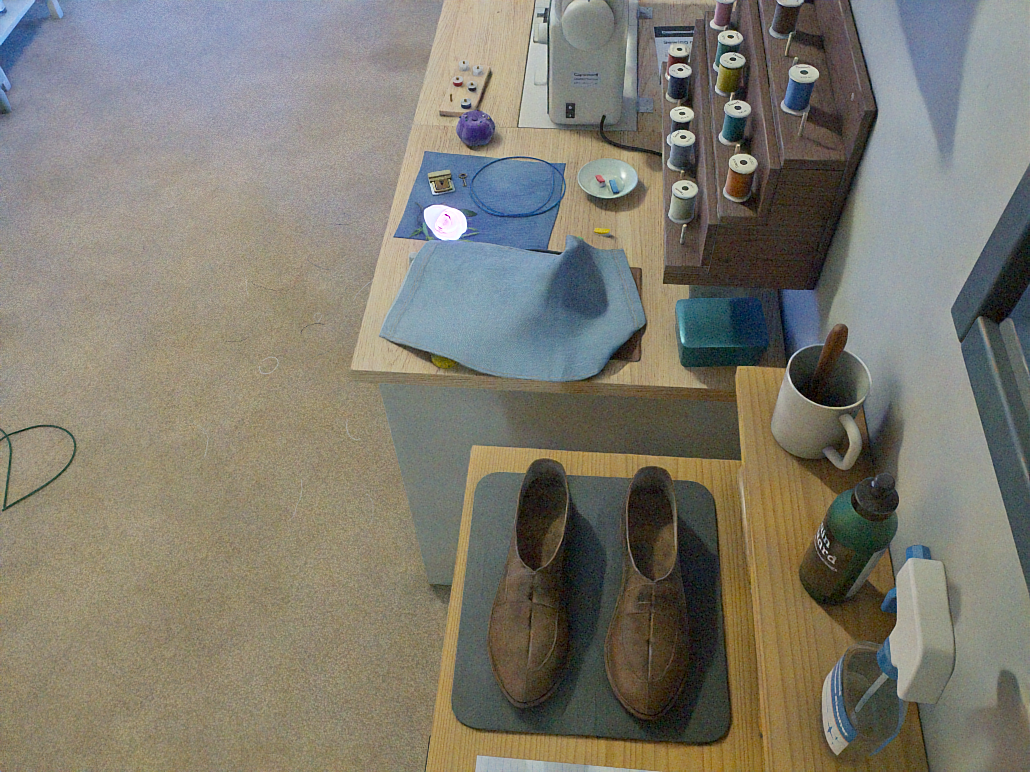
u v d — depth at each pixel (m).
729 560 1.053
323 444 2.085
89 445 2.104
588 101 1.527
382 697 1.723
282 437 2.101
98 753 1.676
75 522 1.979
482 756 0.926
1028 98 0.592
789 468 0.860
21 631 1.827
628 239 1.401
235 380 2.210
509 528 1.082
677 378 1.231
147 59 3.083
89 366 2.252
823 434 0.826
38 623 1.837
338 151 2.744
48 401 2.188
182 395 2.186
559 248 1.393
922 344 0.755
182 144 2.789
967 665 0.638
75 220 2.588
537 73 1.560
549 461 1.048
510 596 0.976
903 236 0.815
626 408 1.299
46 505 2.008
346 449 2.075
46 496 2.022
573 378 1.232
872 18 0.944
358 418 2.128
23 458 2.087
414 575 1.876
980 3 0.676
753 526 0.824
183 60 3.073
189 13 3.257
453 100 1.616
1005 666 0.583
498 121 1.594
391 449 2.071
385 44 3.094
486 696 0.959
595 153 1.532
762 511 0.833
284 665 1.767
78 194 2.659
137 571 1.902
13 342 2.309
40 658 1.791
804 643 0.755
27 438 2.122
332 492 2.005
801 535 0.817
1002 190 0.623
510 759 0.923
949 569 0.677
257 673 1.759
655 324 1.292
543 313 1.246
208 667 1.770
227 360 2.250
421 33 3.129
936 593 0.558
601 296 1.314
